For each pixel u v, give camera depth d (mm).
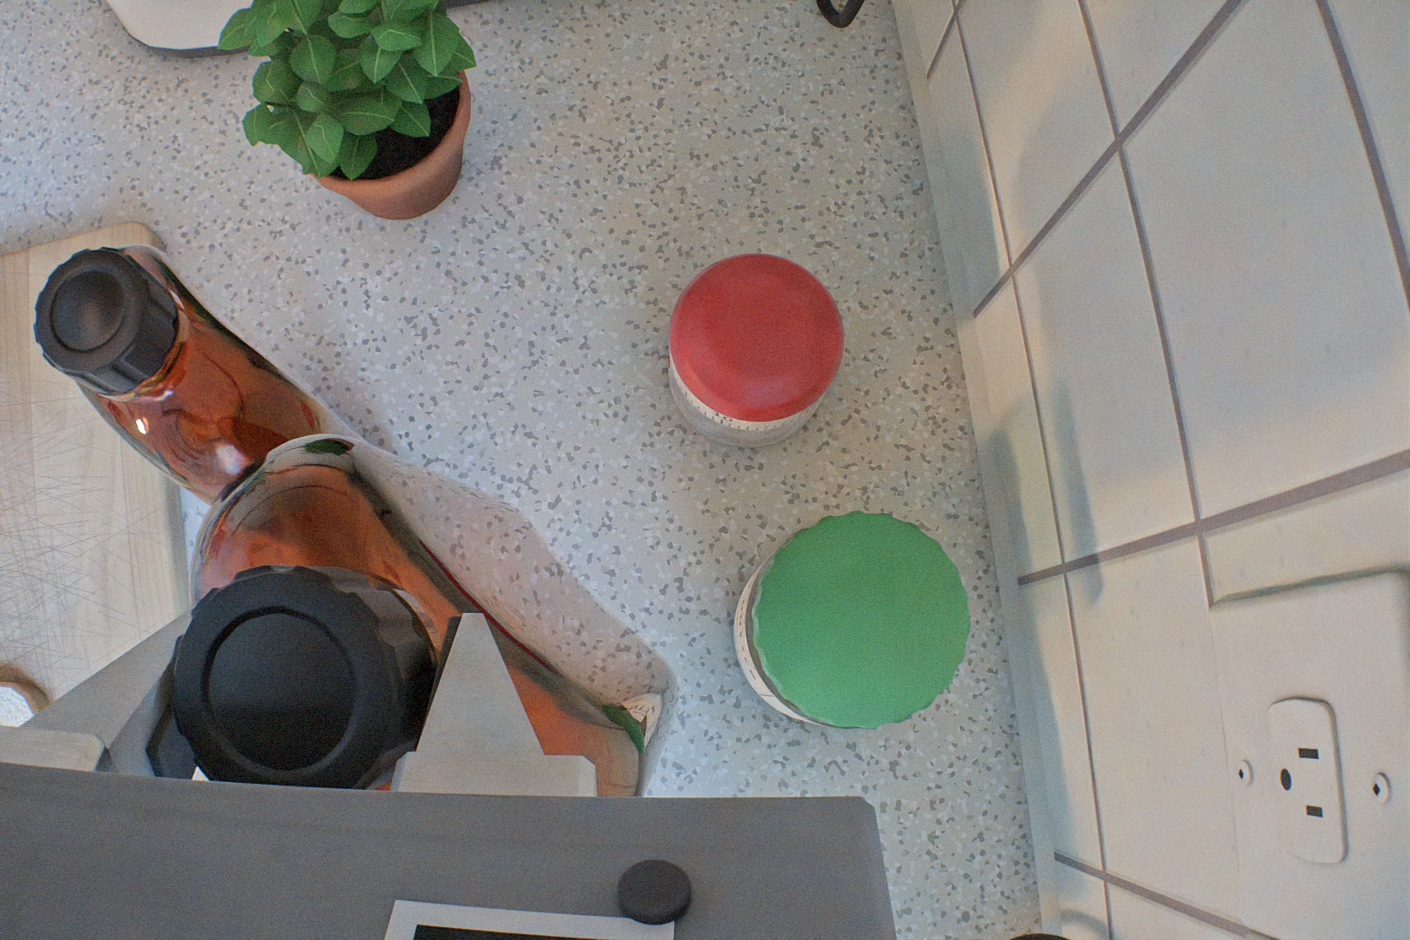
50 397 438
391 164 426
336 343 465
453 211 476
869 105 492
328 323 466
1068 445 383
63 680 420
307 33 356
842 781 446
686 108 488
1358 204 204
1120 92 303
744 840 100
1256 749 258
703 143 486
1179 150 275
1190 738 309
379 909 92
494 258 473
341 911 91
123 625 425
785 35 496
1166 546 315
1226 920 290
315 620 139
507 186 479
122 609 426
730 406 410
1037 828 443
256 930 89
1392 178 191
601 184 481
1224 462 276
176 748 142
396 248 472
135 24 447
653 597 454
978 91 423
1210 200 264
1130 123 301
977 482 467
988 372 461
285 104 364
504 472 459
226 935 88
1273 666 248
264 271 469
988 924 439
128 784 101
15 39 483
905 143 490
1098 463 358
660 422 465
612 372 468
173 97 480
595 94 487
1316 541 236
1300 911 238
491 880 95
